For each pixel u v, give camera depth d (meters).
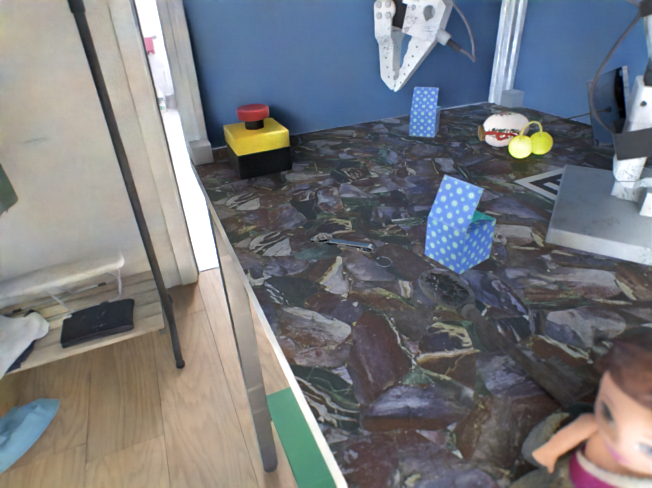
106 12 1.172
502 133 0.555
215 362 1.303
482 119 0.704
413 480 0.196
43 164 1.281
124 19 1.185
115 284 1.398
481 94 0.791
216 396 1.192
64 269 1.262
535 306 0.297
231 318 0.742
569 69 0.665
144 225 1.211
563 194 0.414
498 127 0.555
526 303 0.300
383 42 0.430
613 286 0.311
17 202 1.299
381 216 0.424
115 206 1.427
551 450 0.154
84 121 1.273
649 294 0.302
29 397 1.216
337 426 0.223
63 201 1.352
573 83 0.665
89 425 1.126
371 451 0.210
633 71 0.579
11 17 1.094
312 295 0.320
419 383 0.245
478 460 0.203
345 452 0.210
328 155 0.584
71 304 1.316
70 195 1.352
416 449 0.210
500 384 0.241
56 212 1.358
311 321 0.295
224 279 0.693
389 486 0.195
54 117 1.236
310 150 0.606
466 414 0.225
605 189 0.420
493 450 0.207
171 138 3.389
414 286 0.324
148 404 1.178
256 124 0.519
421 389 0.241
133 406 1.174
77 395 1.215
